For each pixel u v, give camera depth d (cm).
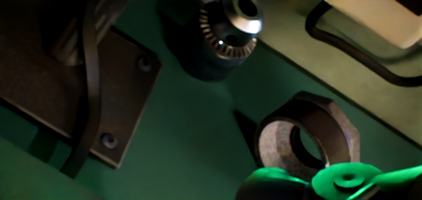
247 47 58.8
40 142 52.5
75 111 54.1
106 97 55.8
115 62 57.6
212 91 61.5
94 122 53.7
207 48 57.9
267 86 64.4
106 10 51.4
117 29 59.9
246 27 56.8
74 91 54.8
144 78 58.2
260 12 57.8
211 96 61.2
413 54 65.3
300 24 66.1
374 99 69.3
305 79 66.8
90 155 53.6
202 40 57.9
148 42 60.8
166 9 63.2
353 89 69.2
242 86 63.2
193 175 57.0
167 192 55.3
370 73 67.6
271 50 68.6
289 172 60.3
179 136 58.0
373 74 67.6
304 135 63.8
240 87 63.0
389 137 68.3
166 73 60.2
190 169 57.1
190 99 60.1
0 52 53.5
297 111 57.0
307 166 59.8
